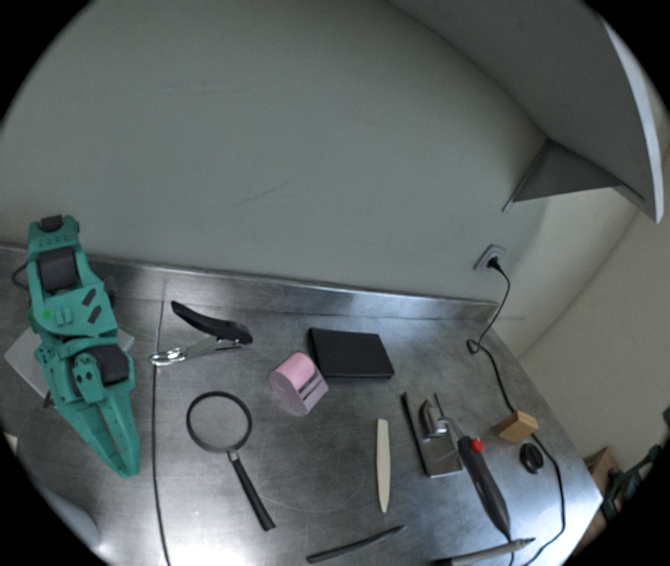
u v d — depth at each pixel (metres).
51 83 0.186
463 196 0.521
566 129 0.349
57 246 0.167
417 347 0.620
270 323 0.504
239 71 0.283
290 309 0.541
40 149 0.230
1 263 0.262
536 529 0.317
